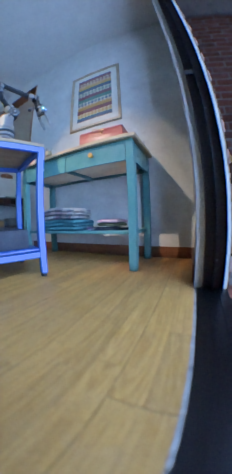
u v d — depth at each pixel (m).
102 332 0.401
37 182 0.802
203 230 0.616
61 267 1.033
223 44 0.754
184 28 0.482
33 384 0.220
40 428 0.136
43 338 0.364
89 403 0.194
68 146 1.521
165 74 1.041
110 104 1.276
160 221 1.216
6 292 0.623
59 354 0.312
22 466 0.071
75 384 0.233
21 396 0.188
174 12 0.469
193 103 0.563
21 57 1.276
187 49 0.512
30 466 0.074
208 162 0.577
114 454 0.106
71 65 1.436
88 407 0.186
